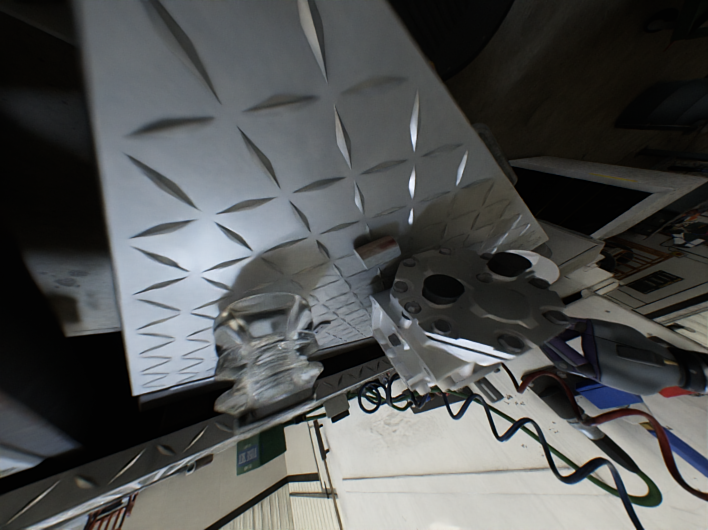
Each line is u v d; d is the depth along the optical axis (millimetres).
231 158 82
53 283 900
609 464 353
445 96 94
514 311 140
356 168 107
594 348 247
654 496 385
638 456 454
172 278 119
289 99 73
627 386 223
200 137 73
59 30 137
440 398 785
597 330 254
